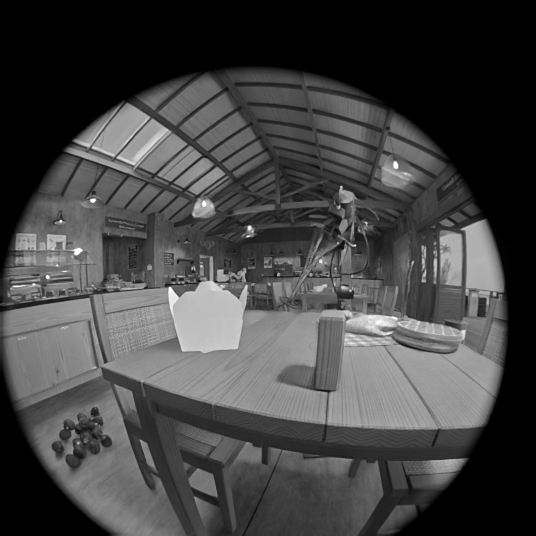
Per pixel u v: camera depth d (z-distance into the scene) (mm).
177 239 7011
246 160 4991
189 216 6448
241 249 12008
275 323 678
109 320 625
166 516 583
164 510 610
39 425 910
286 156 5042
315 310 3153
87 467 732
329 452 240
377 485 687
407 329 391
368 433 172
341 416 193
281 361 355
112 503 579
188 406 246
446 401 180
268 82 2184
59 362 1358
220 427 295
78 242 3601
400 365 302
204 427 308
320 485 755
